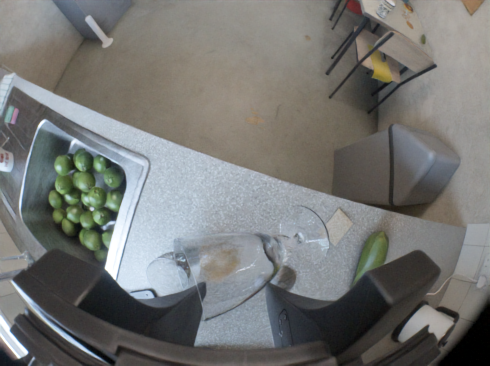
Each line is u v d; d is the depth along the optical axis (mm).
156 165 369
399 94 1043
